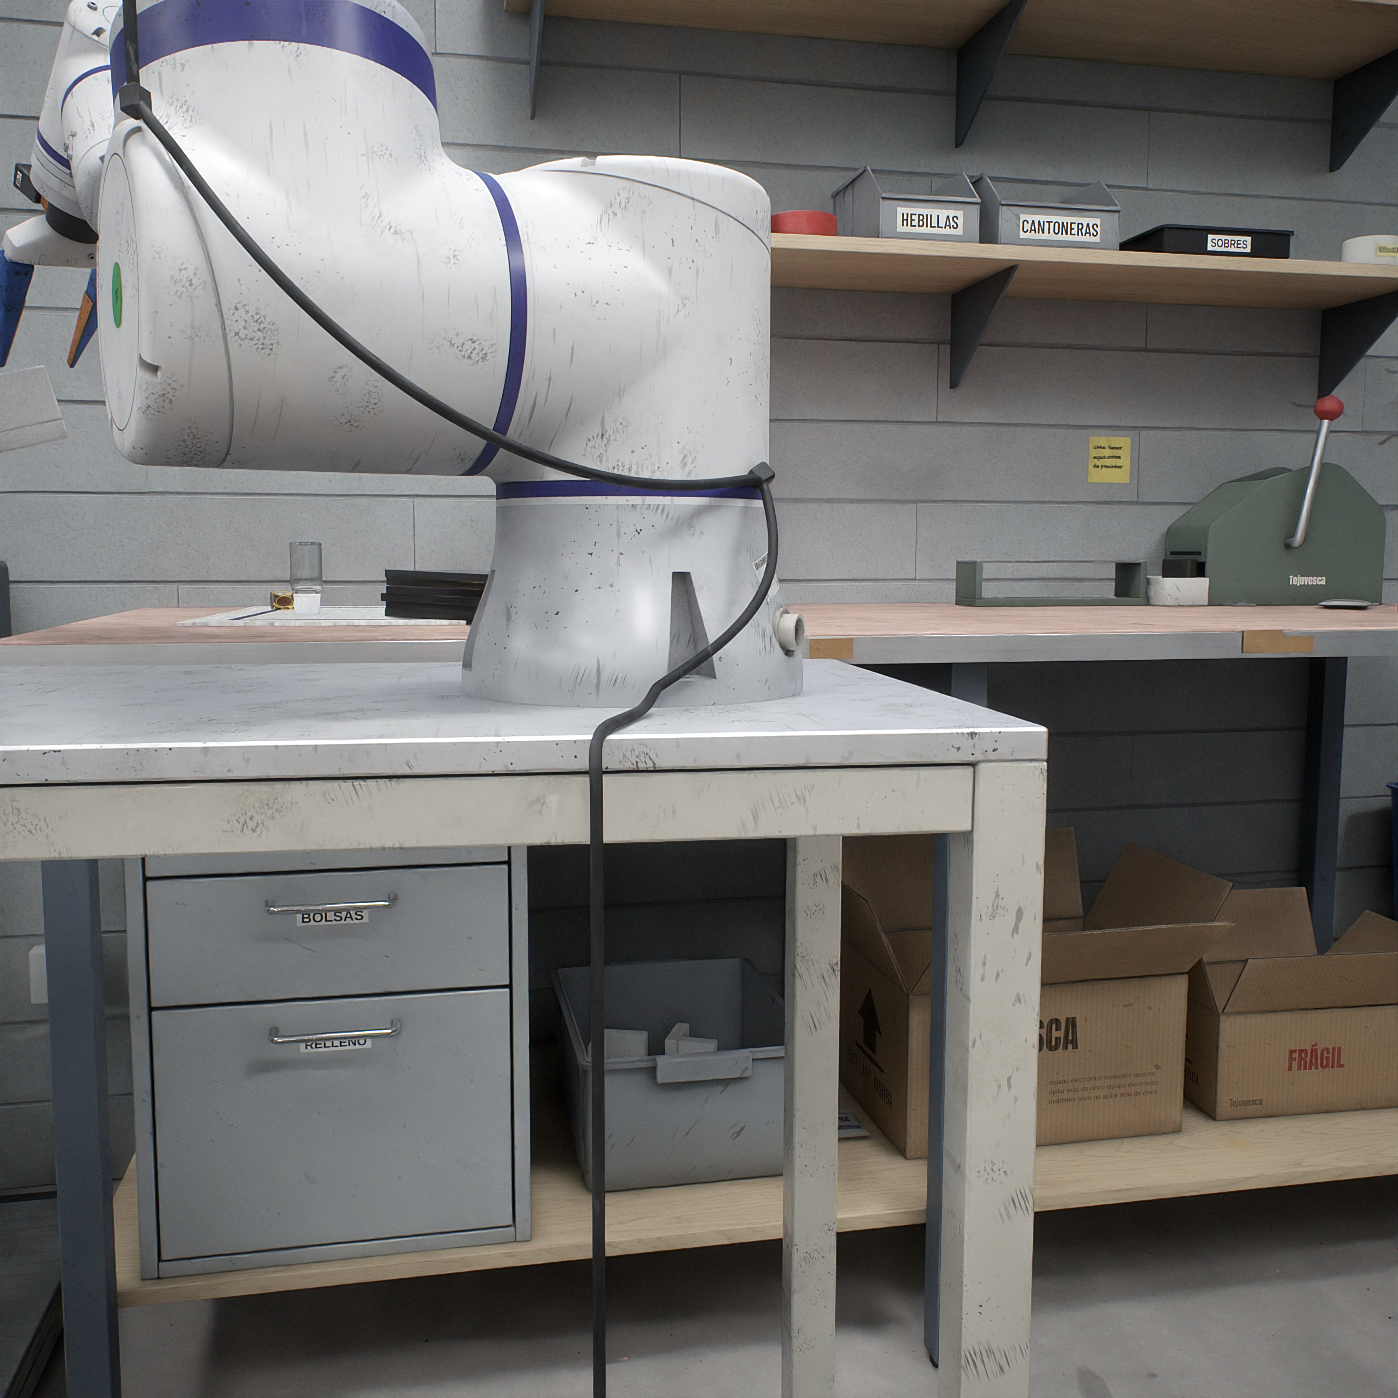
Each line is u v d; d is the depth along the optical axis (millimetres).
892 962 1716
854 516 2191
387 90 634
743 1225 1569
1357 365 2348
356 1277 1479
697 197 696
